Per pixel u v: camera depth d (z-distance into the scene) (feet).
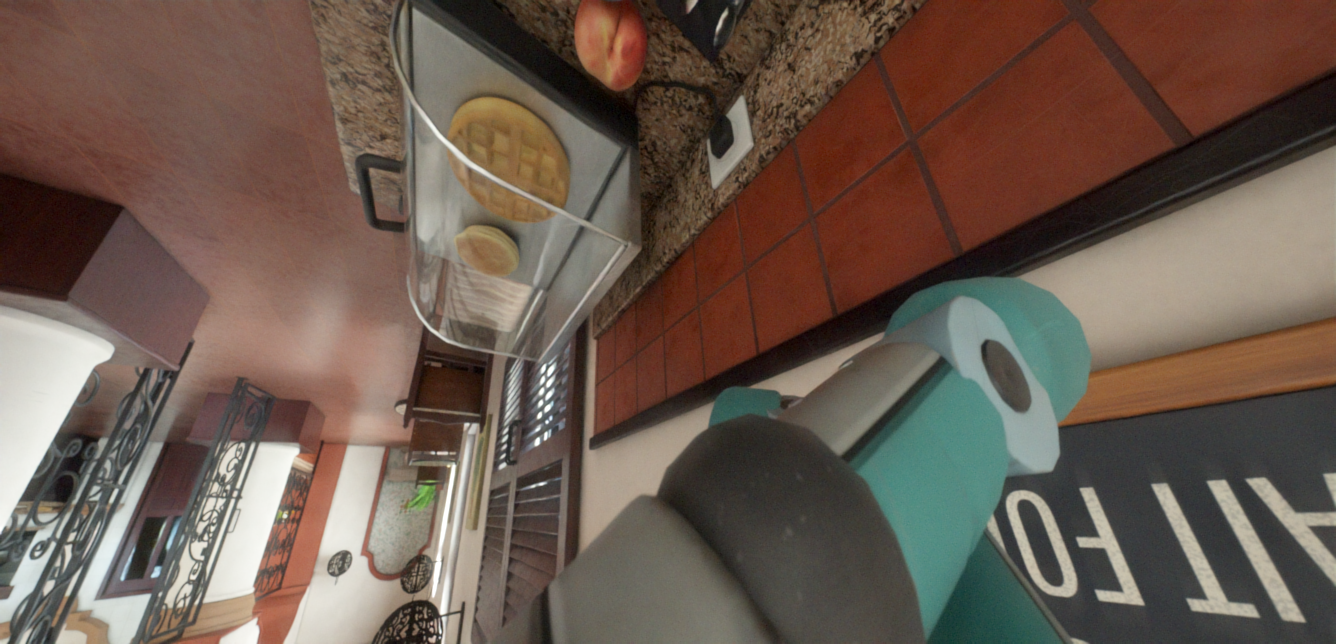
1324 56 0.487
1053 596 0.613
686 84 1.617
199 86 4.234
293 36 3.885
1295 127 0.482
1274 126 0.496
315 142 4.985
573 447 2.768
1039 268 0.728
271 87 4.315
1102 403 0.587
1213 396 0.501
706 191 1.736
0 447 4.934
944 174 0.879
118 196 5.483
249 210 5.941
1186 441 0.526
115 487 7.657
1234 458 0.492
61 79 4.033
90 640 16.315
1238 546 0.479
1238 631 0.469
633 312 2.341
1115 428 0.585
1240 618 0.469
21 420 5.125
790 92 1.341
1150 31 0.628
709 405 1.565
